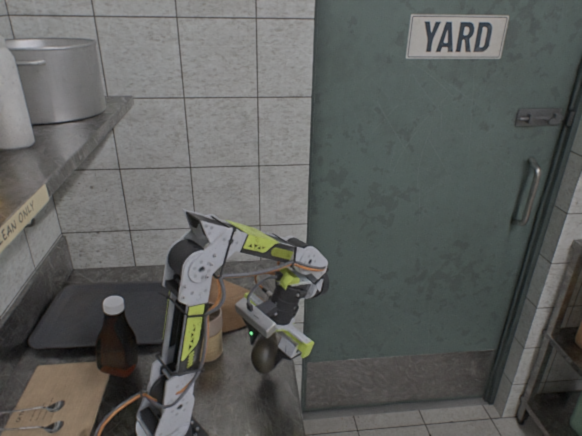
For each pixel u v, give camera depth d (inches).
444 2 50.59
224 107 48.87
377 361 74.27
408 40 51.97
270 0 44.69
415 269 66.78
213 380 39.41
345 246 63.60
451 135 57.86
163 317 46.80
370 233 63.10
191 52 46.02
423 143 57.92
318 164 57.59
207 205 53.81
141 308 48.09
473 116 57.04
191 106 48.43
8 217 20.23
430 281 68.10
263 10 45.02
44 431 34.39
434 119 56.64
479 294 70.34
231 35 45.72
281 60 47.35
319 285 36.14
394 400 78.95
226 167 51.94
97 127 33.93
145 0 43.47
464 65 54.01
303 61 47.65
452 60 53.59
